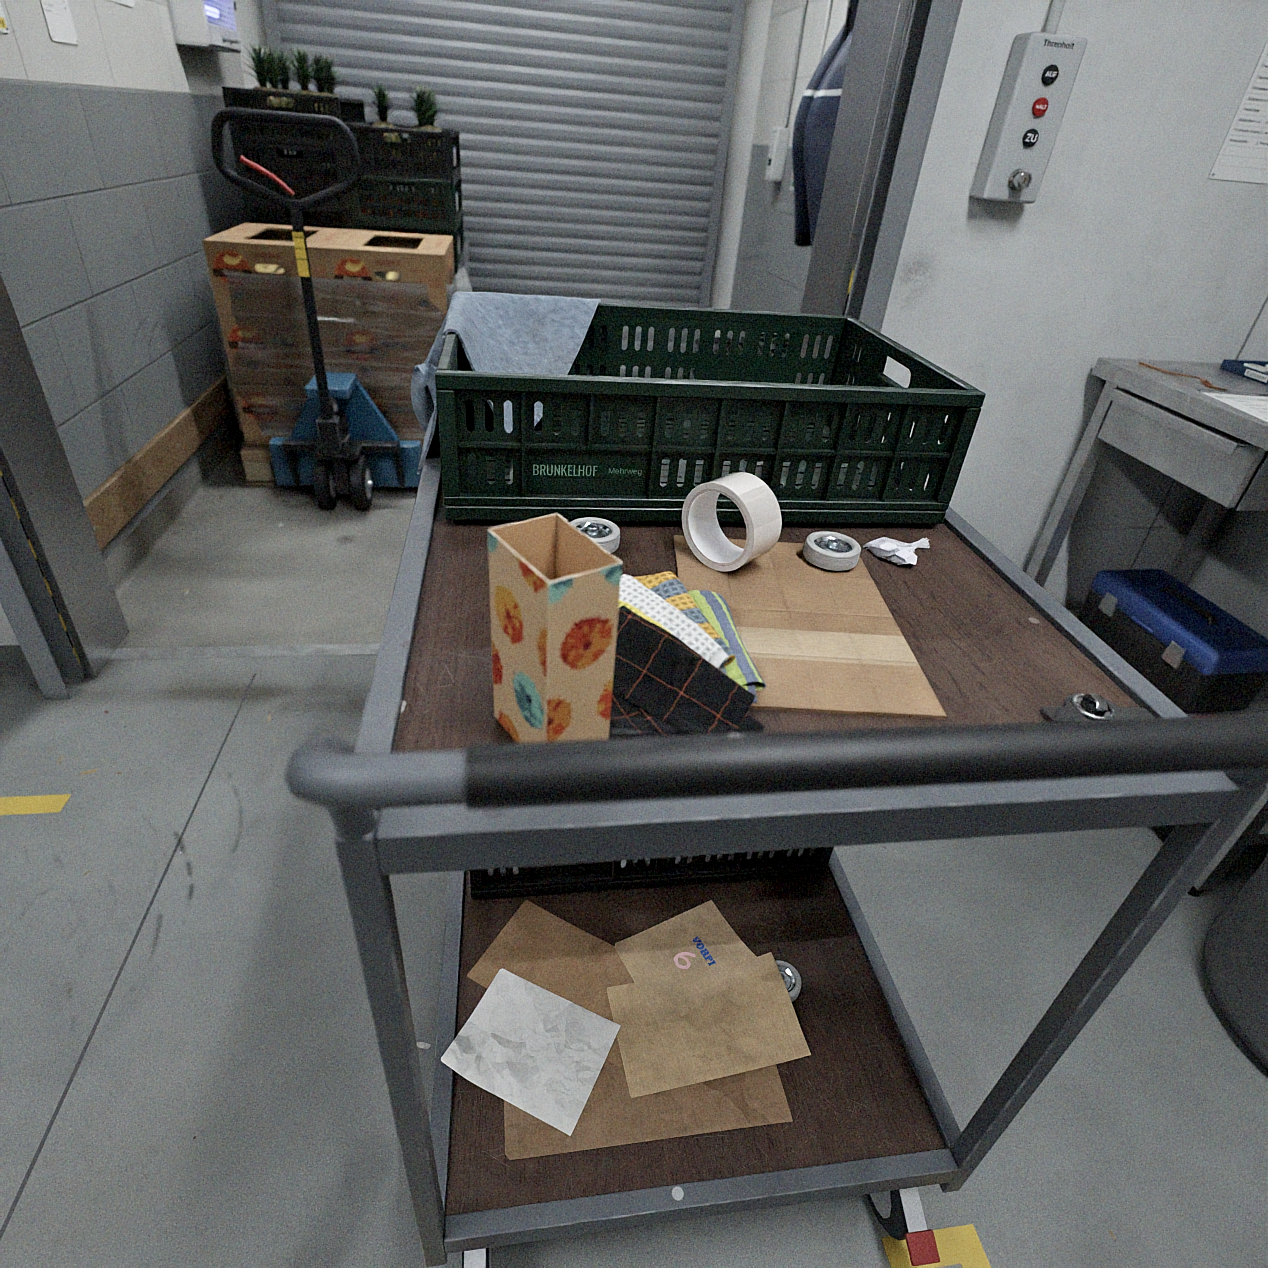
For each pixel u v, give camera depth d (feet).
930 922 4.856
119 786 5.288
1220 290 5.714
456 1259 3.246
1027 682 2.191
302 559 8.089
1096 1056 4.203
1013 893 5.099
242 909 4.563
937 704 2.048
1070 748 1.256
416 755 1.122
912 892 5.043
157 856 4.831
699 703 1.908
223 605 7.251
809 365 3.881
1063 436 6.232
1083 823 1.827
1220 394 5.062
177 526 8.484
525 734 1.751
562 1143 3.035
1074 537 6.832
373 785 1.088
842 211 5.234
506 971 3.621
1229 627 5.866
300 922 4.520
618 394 2.547
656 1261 3.293
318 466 8.691
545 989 3.567
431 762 1.114
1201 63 4.843
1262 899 4.242
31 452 5.434
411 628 2.140
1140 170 5.155
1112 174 5.144
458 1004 3.483
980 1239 3.449
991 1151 3.759
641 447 2.674
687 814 1.632
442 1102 3.110
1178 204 5.316
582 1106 3.154
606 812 1.619
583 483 2.745
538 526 1.678
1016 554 6.849
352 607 7.390
